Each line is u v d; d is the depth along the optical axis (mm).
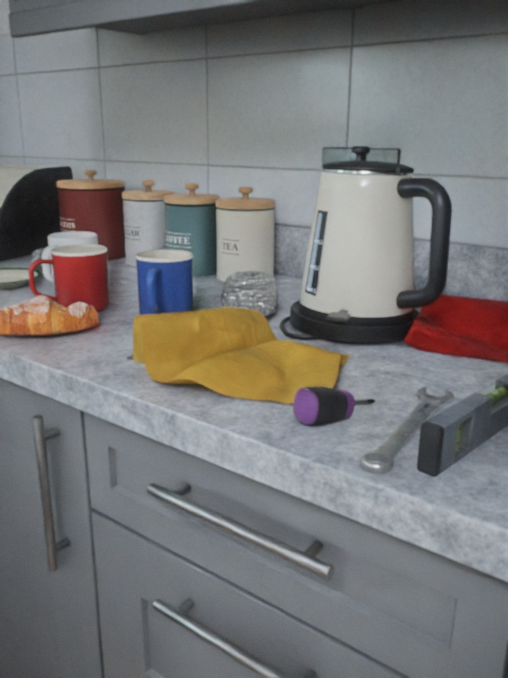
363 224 808
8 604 1029
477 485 502
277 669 653
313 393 587
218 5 839
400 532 498
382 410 637
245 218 1119
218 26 1212
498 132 952
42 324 832
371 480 508
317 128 1135
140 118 1393
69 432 786
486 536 454
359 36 1048
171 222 1208
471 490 494
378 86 1049
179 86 1305
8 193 1356
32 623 992
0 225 1341
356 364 764
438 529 477
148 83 1355
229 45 1207
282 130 1181
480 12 929
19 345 824
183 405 645
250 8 1048
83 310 870
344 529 555
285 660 642
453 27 956
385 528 506
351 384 703
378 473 516
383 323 837
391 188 804
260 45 1166
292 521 591
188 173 1345
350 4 1010
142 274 909
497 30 921
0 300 1045
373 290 824
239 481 622
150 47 1328
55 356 784
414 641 538
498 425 586
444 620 522
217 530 670
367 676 580
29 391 821
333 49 1082
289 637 631
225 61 1222
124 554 776
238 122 1237
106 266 973
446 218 767
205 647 731
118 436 726
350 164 809
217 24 1212
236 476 623
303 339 854
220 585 677
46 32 1063
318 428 597
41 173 1430
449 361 777
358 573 566
